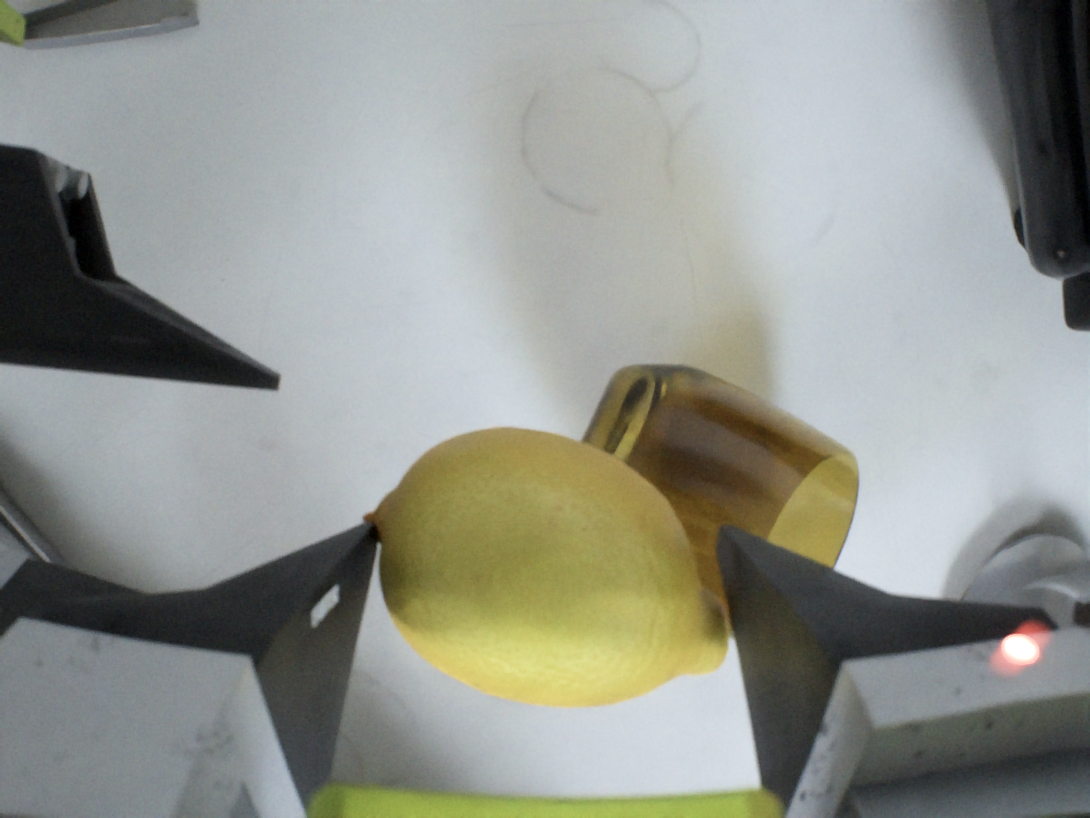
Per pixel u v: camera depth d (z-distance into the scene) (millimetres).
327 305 272
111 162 267
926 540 273
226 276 272
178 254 272
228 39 258
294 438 279
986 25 241
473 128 260
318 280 271
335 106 261
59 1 258
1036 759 64
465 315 270
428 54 257
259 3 256
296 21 256
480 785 297
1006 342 260
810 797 75
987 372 262
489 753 294
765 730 96
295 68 259
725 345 267
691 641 119
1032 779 61
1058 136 199
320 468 280
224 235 270
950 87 247
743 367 267
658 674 116
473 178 263
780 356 266
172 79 261
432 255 267
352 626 116
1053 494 267
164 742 59
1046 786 60
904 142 252
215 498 285
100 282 119
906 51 246
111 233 272
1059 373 260
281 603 91
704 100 254
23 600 115
